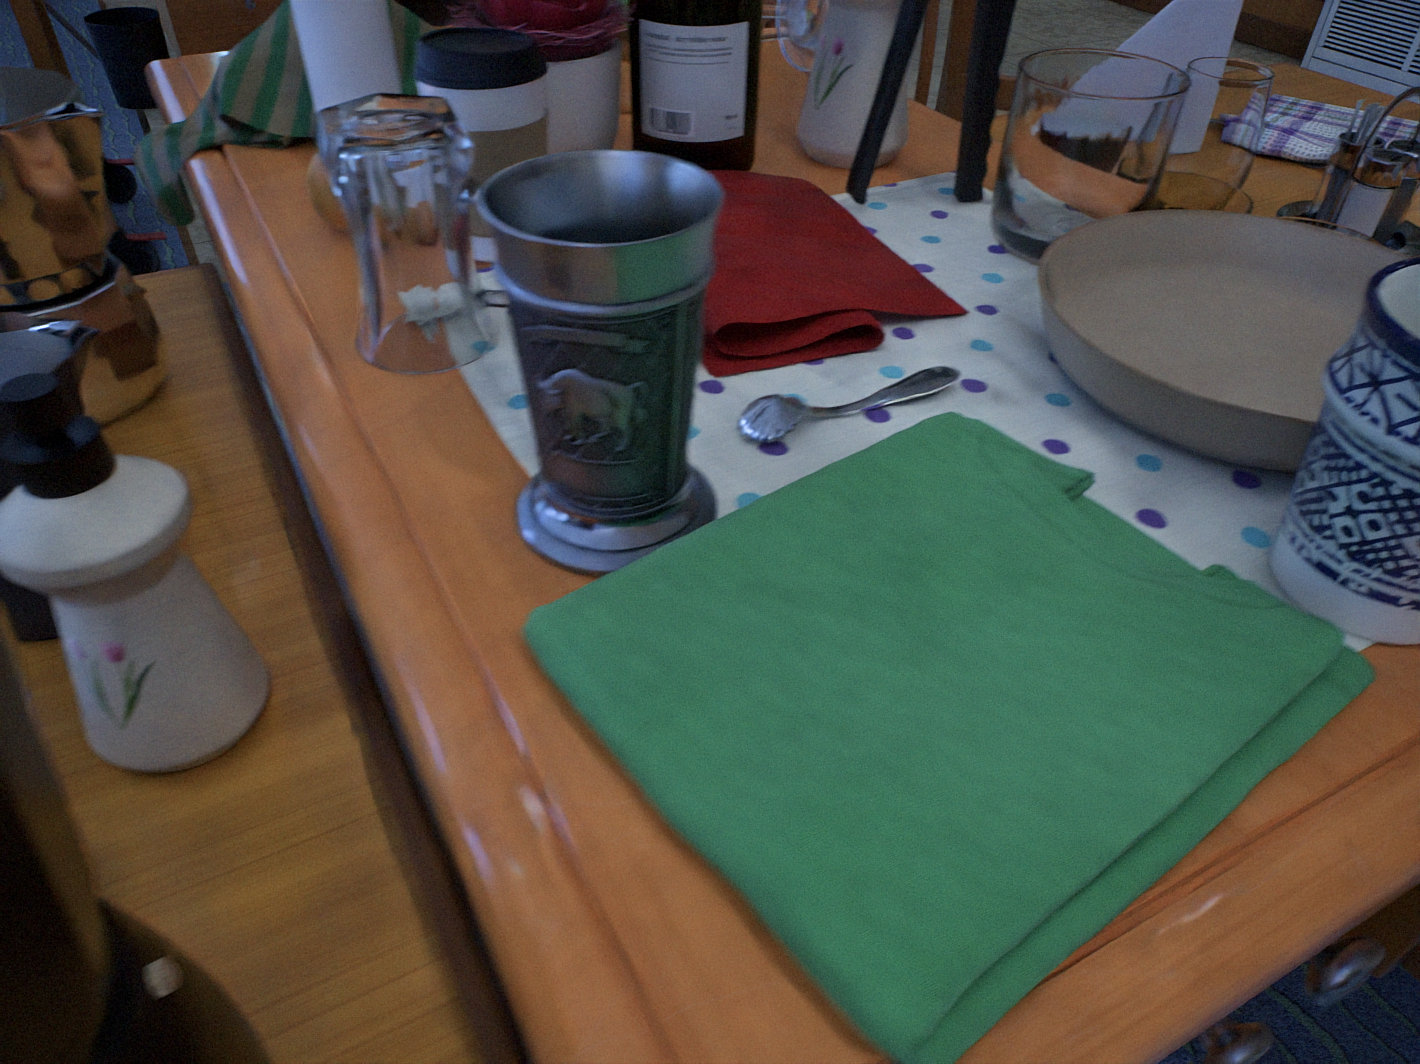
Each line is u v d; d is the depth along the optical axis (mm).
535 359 323
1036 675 304
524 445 423
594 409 323
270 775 435
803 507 365
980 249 574
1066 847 259
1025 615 325
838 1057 239
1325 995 348
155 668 399
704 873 275
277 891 394
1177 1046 267
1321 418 334
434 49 479
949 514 364
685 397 342
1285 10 3926
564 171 336
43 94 547
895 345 491
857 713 294
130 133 3100
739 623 322
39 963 220
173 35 3219
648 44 594
